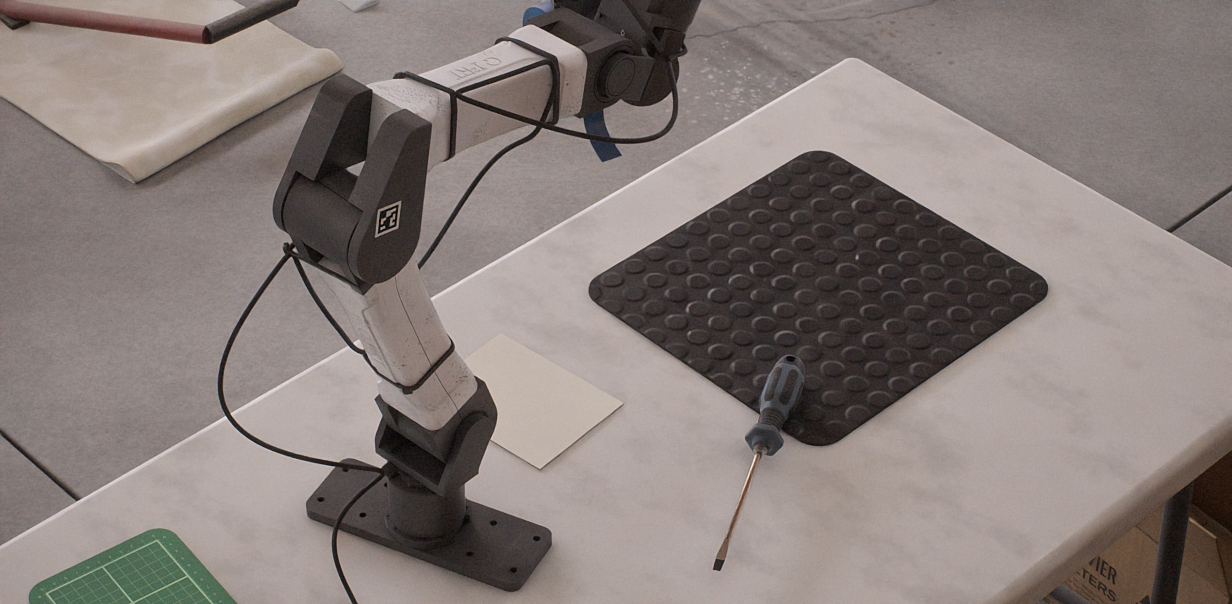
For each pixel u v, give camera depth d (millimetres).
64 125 3825
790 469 2224
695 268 2426
